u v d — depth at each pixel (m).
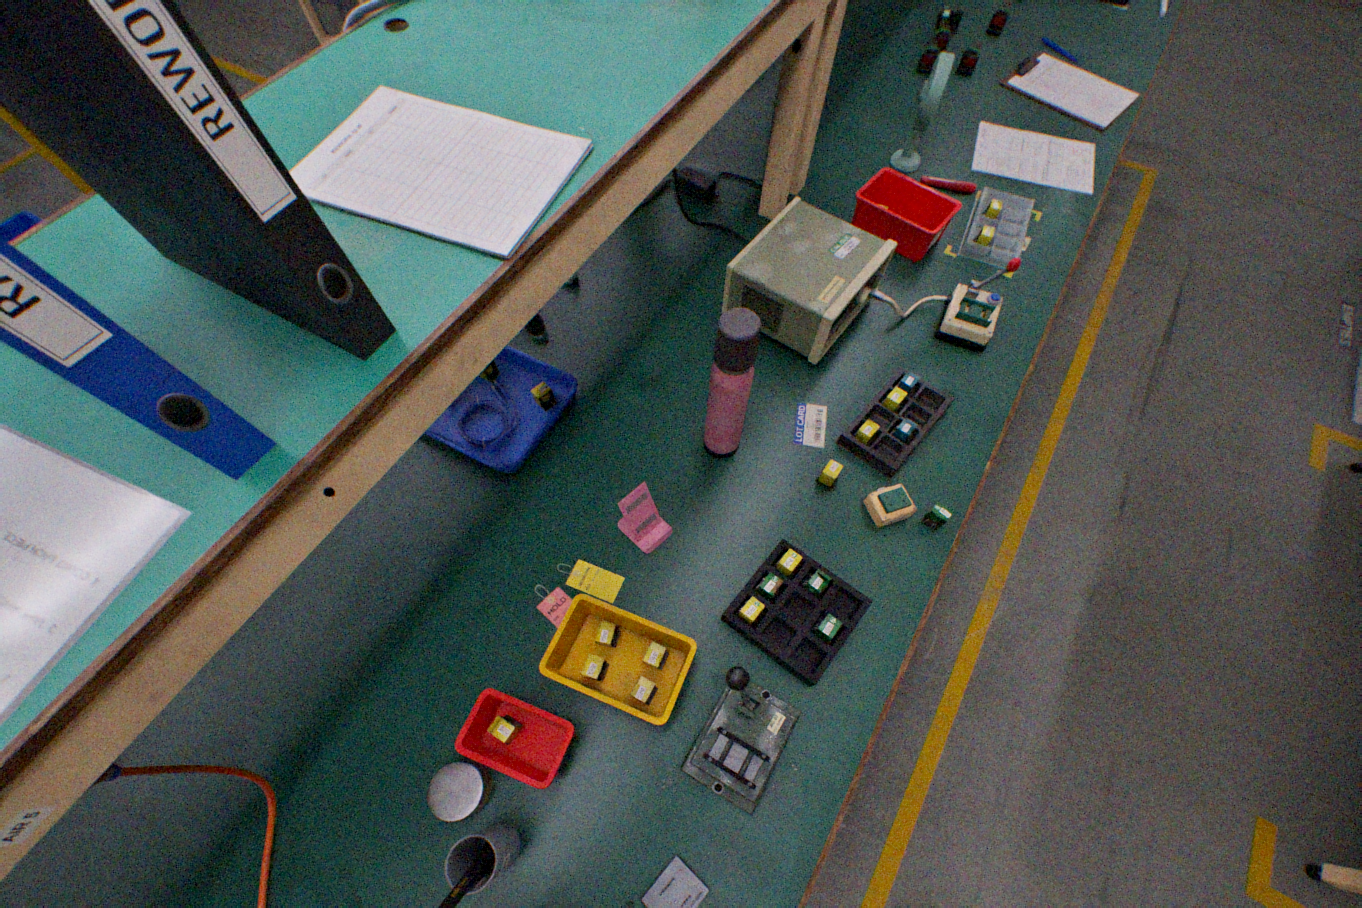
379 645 0.661
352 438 0.372
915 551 0.716
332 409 0.369
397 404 0.396
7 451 0.352
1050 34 1.229
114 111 0.255
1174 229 2.093
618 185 0.500
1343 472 1.660
